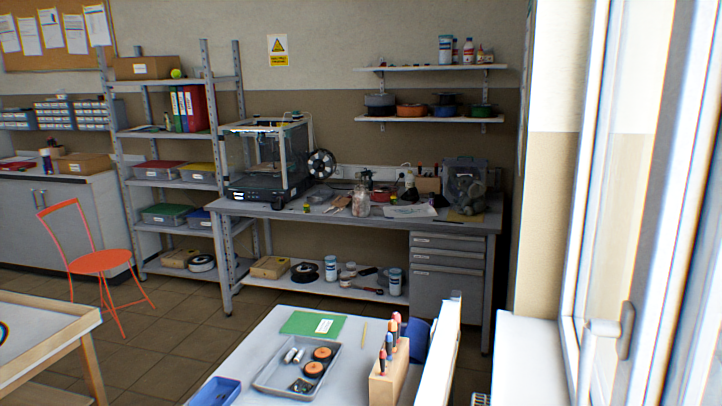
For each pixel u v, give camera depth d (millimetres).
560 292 1312
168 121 3180
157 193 3832
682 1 431
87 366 2098
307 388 1286
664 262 475
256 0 3073
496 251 3101
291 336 1500
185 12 3255
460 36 2761
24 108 3820
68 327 1935
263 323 1632
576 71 1131
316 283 3142
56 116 3752
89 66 3636
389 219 2521
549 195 1240
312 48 3058
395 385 1190
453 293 1469
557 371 1127
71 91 3783
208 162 3441
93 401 2139
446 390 1276
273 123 3177
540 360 1170
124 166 3374
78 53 3630
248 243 3703
